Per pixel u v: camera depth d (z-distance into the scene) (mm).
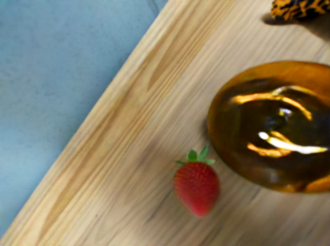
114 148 161
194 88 167
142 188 161
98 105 129
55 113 125
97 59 126
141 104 152
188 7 124
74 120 143
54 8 89
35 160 136
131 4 121
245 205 116
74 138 131
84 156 133
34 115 114
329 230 94
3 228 153
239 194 120
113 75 146
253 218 112
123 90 123
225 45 165
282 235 102
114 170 186
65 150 132
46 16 89
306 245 96
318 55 123
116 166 186
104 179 182
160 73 146
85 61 120
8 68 89
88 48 116
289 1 129
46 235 159
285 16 136
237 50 157
